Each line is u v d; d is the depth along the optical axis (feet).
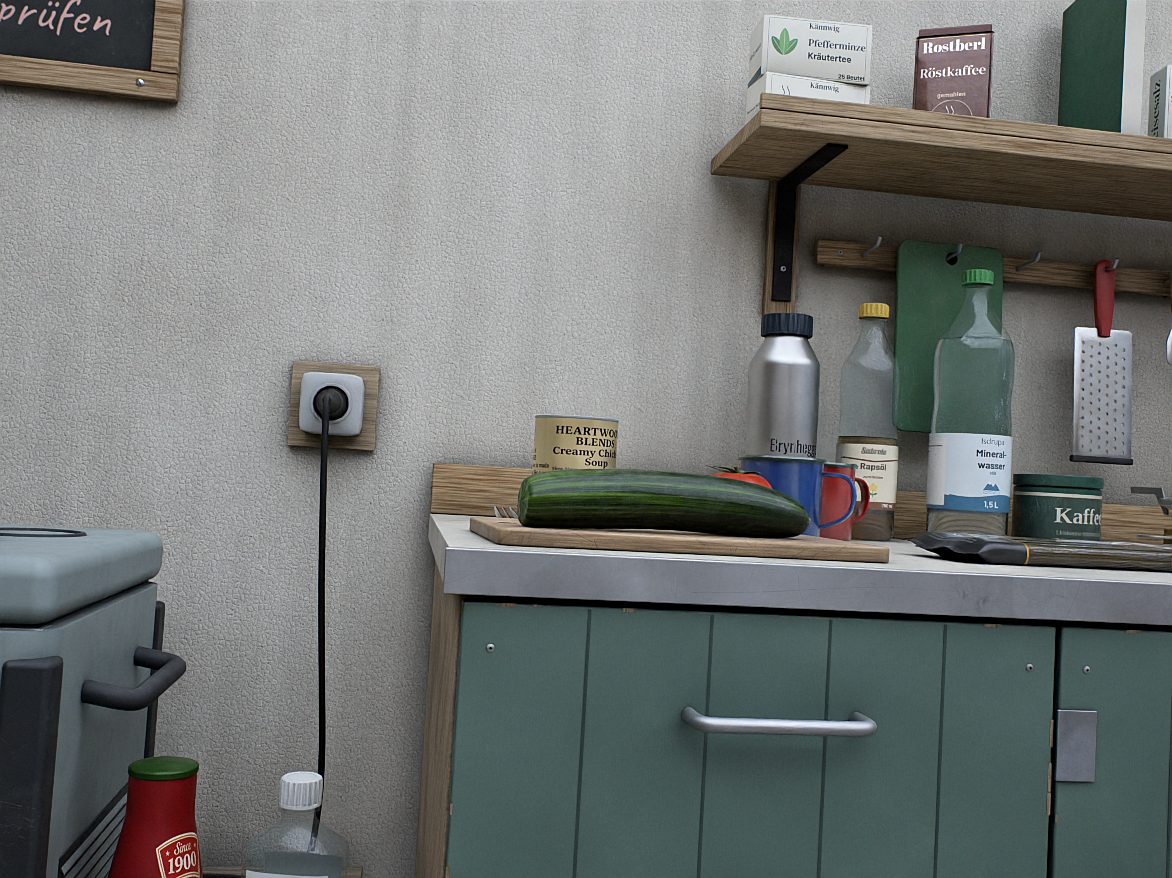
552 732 2.433
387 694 4.332
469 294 4.430
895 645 2.564
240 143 4.308
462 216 4.435
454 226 4.429
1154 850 2.650
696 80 4.606
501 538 2.547
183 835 2.945
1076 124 4.602
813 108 3.954
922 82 4.430
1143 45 4.237
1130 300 4.887
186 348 4.253
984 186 4.502
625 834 2.452
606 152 4.536
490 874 2.403
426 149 4.421
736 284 4.606
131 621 3.359
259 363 4.294
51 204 4.193
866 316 4.259
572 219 4.505
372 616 4.332
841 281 4.679
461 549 2.395
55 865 2.752
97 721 3.049
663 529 2.804
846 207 4.693
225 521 4.256
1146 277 4.808
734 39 4.637
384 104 4.400
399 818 4.324
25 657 2.581
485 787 2.406
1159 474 4.883
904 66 4.753
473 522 3.033
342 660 4.309
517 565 2.413
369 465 4.348
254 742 4.248
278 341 4.308
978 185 4.492
